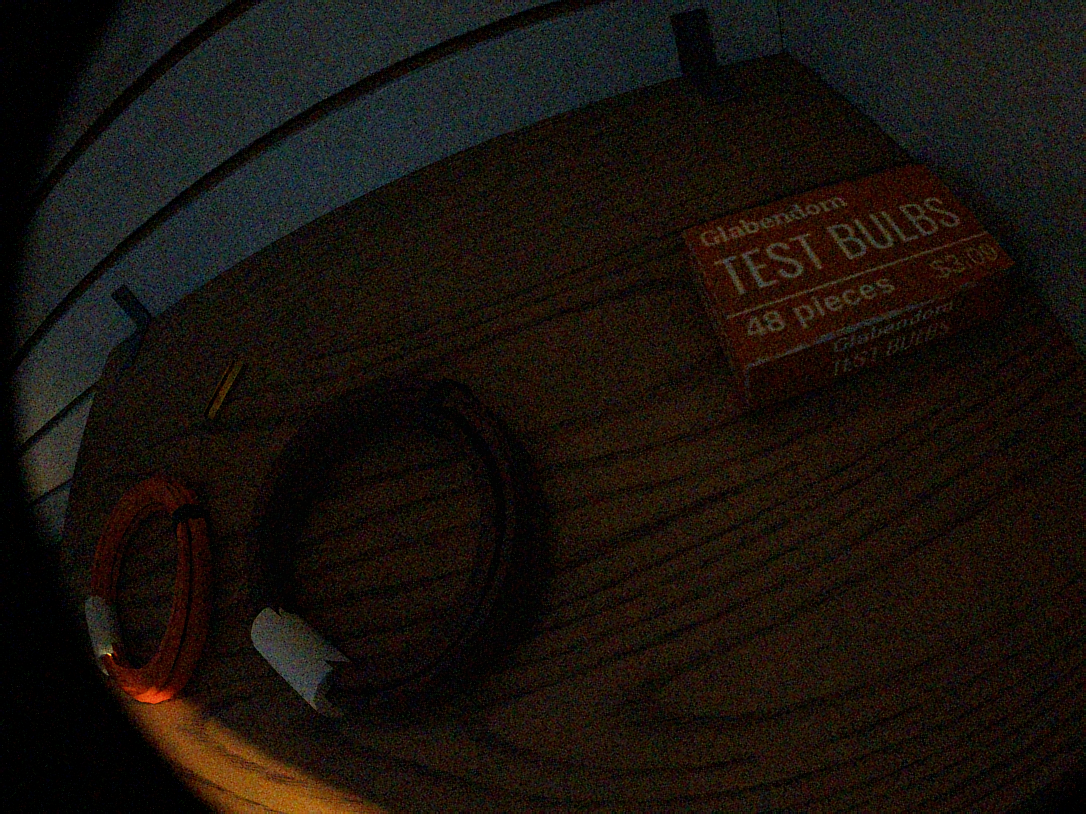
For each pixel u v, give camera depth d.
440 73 0.240
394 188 0.265
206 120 0.208
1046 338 0.139
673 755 0.101
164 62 0.180
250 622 0.137
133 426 0.213
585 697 0.113
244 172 0.239
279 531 0.147
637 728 0.107
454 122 0.262
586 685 0.115
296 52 0.205
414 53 0.228
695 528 0.134
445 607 0.133
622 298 0.184
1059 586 0.099
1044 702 0.083
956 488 0.123
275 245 0.268
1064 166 0.117
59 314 0.244
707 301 0.158
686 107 0.249
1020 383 0.134
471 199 0.240
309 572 0.146
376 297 0.214
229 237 0.263
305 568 0.147
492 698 0.116
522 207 0.226
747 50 0.270
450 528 0.147
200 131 0.211
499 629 0.118
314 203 0.269
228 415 0.196
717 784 0.095
